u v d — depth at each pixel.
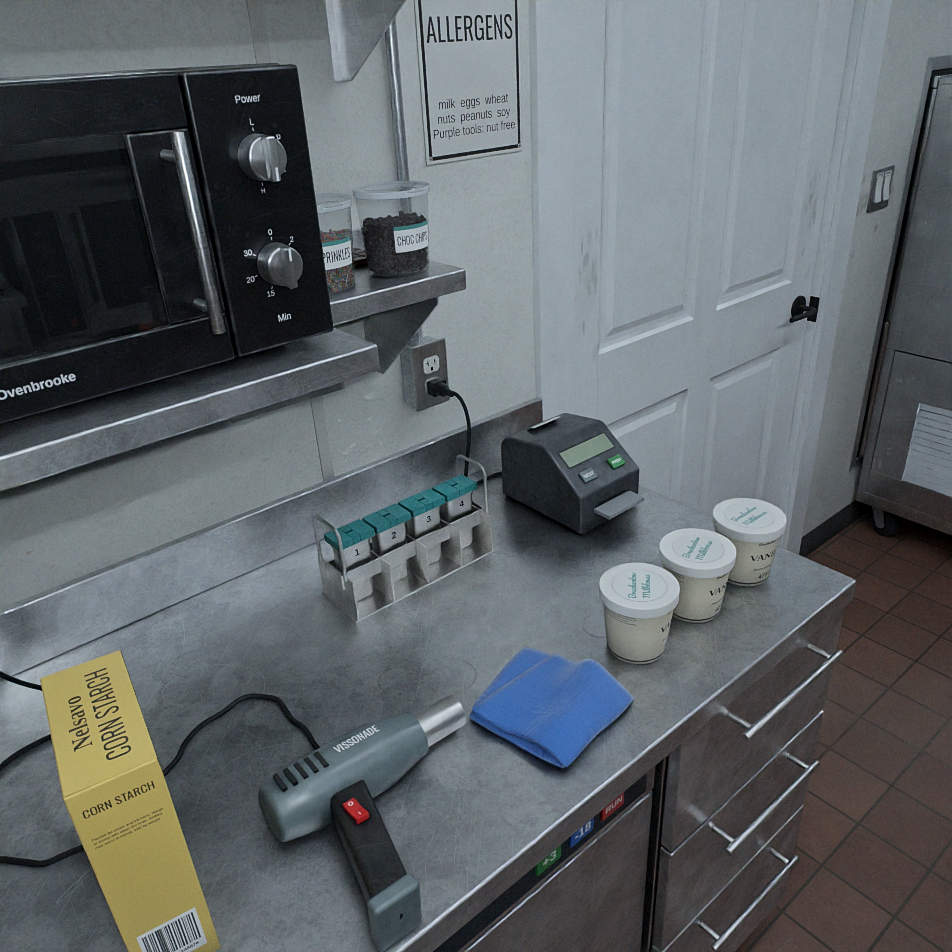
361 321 1.304
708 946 1.358
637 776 0.941
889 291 2.545
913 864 1.763
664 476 2.101
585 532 1.347
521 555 1.305
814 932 1.642
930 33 2.164
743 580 1.195
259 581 1.278
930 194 2.356
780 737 1.239
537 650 1.077
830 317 2.301
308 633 1.157
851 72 1.994
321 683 1.064
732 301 2.035
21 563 1.084
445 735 0.944
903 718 2.133
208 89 0.690
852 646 2.390
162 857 0.675
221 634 1.165
